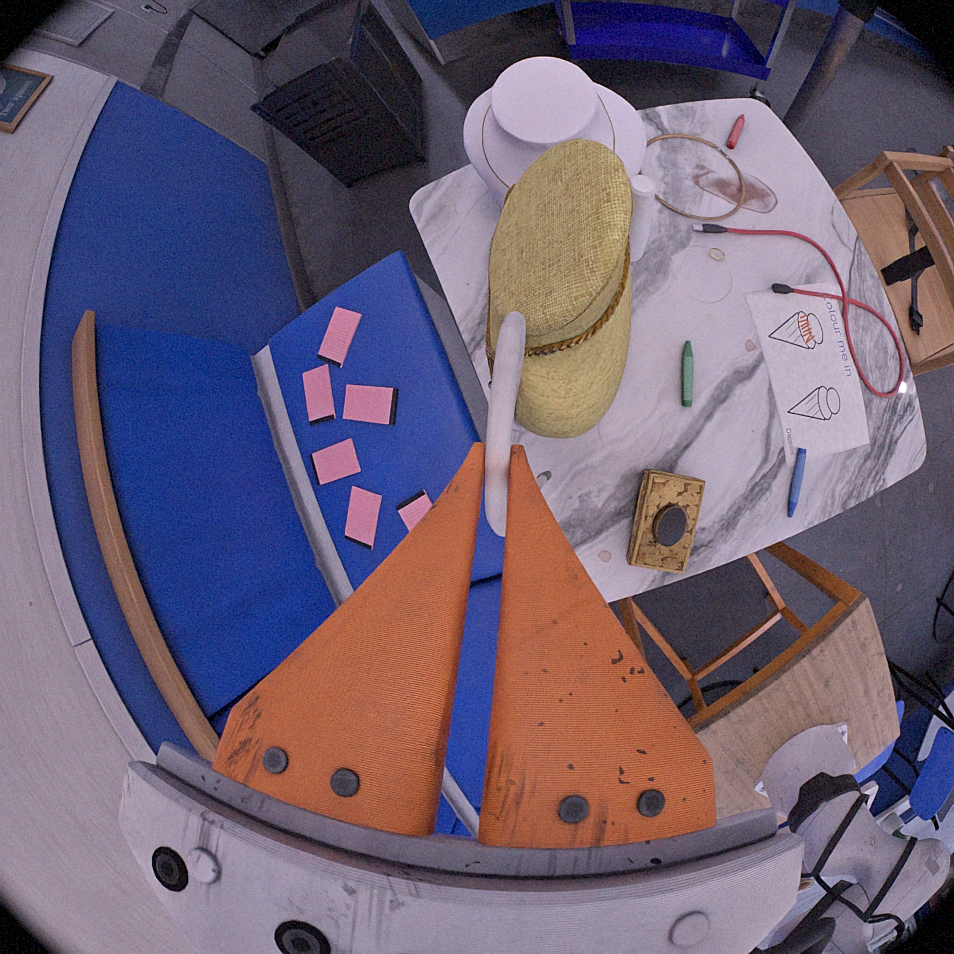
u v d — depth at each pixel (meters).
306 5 0.874
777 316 0.314
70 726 0.246
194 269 0.754
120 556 0.390
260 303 1.008
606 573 0.415
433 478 0.749
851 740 0.305
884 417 0.279
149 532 0.462
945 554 0.672
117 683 0.360
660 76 0.766
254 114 1.135
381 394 0.750
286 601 0.693
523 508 0.086
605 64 0.817
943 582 0.677
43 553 0.307
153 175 0.586
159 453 0.520
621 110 0.202
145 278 0.593
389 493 0.782
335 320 0.761
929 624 0.708
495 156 0.269
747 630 1.015
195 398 0.622
